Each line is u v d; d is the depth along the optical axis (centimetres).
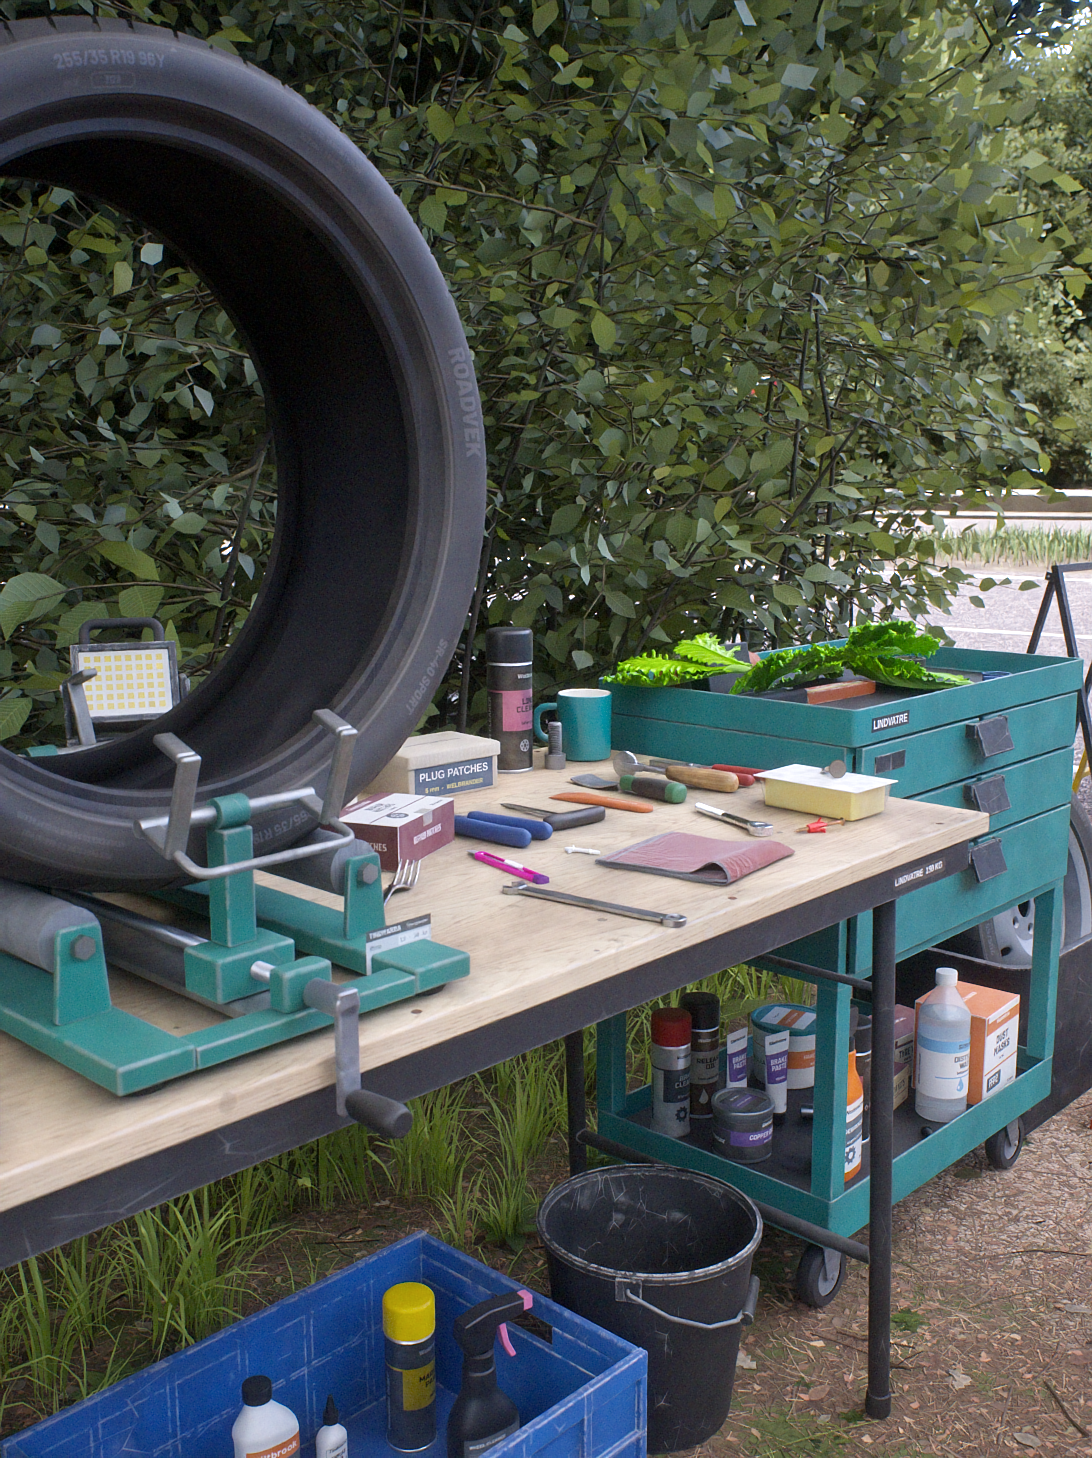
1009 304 596.8
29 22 96.1
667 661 216.2
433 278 121.1
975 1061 242.2
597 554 303.9
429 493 126.5
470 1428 164.6
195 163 127.2
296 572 145.2
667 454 313.0
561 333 322.8
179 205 131.1
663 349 376.5
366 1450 181.8
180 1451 168.9
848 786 172.3
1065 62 3822.7
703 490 421.2
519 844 160.2
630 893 143.0
